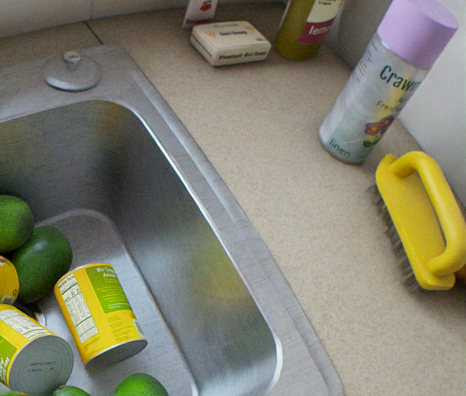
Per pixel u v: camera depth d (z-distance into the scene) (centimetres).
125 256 61.7
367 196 43.7
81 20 52.1
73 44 50.3
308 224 41.9
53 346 46.6
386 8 42.1
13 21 49.0
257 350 40.8
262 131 46.0
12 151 49.7
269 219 41.9
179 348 57.0
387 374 36.8
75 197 61.3
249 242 40.5
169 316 57.0
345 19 49.0
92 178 58.3
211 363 50.5
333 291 39.4
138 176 51.5
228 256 40.5
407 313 38.9
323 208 42.7
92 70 47.2
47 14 49.7
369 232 42.0
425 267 36.7
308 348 37.2
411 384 36.5
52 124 48.3
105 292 51.5
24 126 47.1
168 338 57.8
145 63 49.3
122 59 49.0
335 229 41.9
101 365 54.8
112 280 52.8
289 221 41.9
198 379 55.0
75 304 52.0
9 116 45.4
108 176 57.1
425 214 38.9
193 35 49.4
